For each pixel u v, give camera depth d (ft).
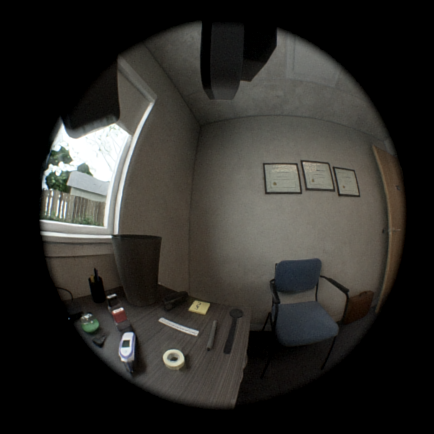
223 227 3.625
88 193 13.964
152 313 1.031
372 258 1.798
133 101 1.371
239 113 3.756
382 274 1.375
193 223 3.935
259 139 3.626
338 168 2.619
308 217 2.919
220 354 0.617
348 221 2.424
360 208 2.261
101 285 0.855
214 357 0.578
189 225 3.972
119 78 0.768
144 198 2.134
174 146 2.989
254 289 3.113
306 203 2.979
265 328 2.735
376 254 1.727
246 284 3.204
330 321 1.199
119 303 0.944
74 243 0.687
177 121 2.926
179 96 2.719
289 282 2.580
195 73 2.009
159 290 1.654
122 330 0.564
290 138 3.300
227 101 3.199
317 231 2.781
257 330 2.795
